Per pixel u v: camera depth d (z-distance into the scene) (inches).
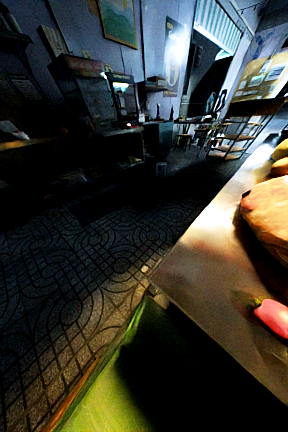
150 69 58.66
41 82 37.60
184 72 74.28
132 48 48.53
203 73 124.09
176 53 62.92
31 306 23.82
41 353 18.88
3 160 42.31
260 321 2.40
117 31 42.16
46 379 16.94
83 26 36.65
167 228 37.56
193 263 3.77
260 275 3.39
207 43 104.35
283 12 88.04
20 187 50.87
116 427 5.14
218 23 70.16
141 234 36.34
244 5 75.01
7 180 46.44
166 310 22.01
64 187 48.43
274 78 109.70
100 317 21.83
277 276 3.34
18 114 38.30
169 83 71.43
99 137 46.90
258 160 10.42
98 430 5.12
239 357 2.30
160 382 6.53
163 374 7.16
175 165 81.21
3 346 19.75
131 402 5.57
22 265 30.86
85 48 39.67
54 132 44.95
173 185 59.28
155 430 5.04
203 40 99.64
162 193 54.06
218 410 8.05
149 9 44.88
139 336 9.53
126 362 6.50
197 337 19.15
